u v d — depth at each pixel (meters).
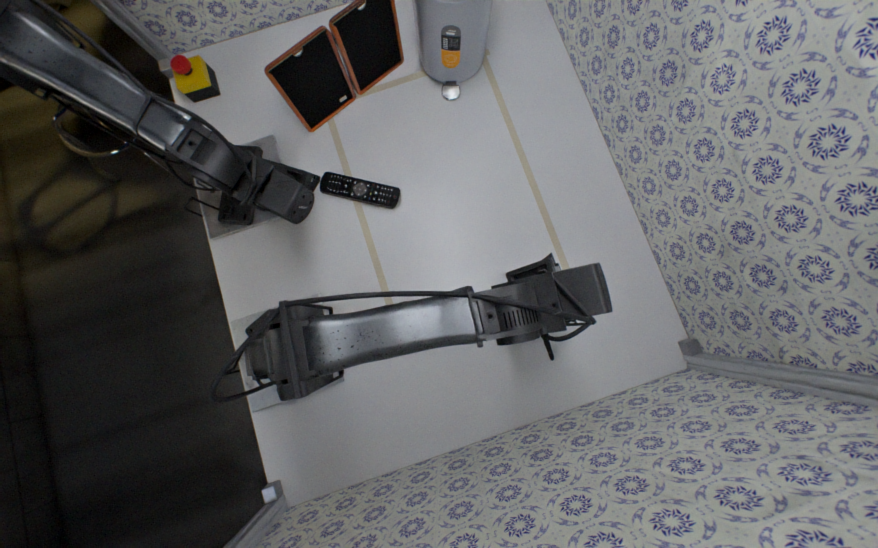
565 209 0.755
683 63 0.524
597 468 0.462
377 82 0.796
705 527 0.314
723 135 0.499
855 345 0.421
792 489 0.323
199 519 1.482
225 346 1.580
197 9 0.736
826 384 0.442
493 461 0.583
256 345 0.508
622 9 0.606
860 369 0.424
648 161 0.664
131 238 1.653
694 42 0.497
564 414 0.683
